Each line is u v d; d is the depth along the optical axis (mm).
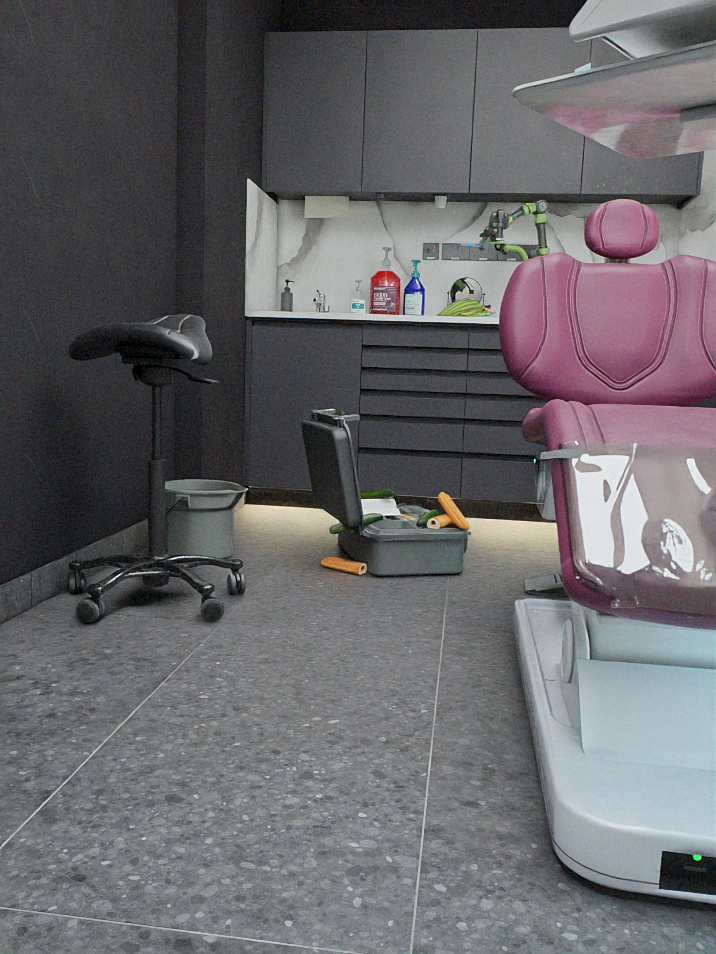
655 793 1205
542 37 3858
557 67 3865
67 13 2368
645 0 927
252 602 2456
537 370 2289
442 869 1179
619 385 2288
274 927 1045
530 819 1320
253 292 4052
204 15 3195
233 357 3802
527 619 2033
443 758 1515
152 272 3090
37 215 2264
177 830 1252
